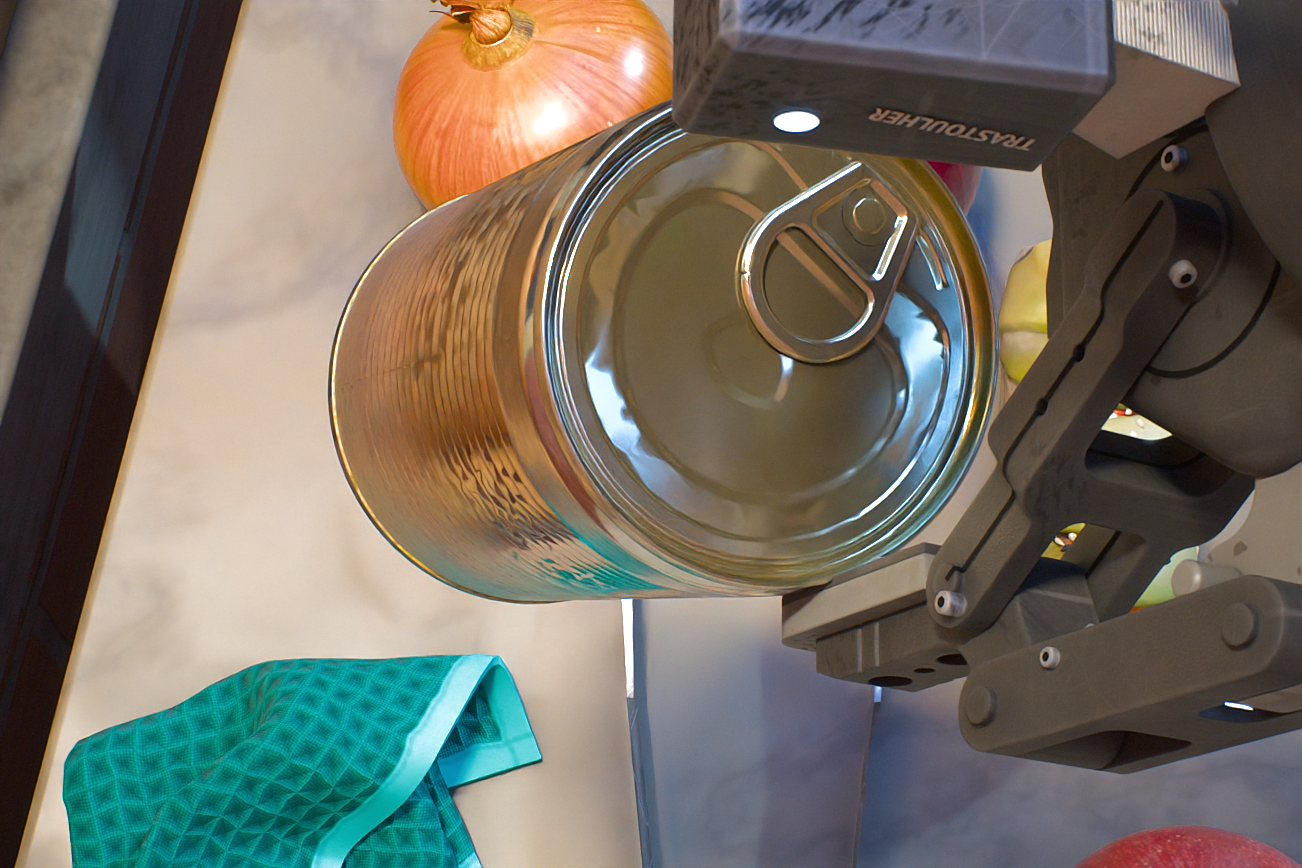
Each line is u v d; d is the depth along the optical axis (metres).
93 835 0.680
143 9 0.899
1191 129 0.342
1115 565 0.368
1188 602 0.325
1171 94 0.299
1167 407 0.337
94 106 0.863
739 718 0.710
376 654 0.716
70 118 0.853
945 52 0.275
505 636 0.717
